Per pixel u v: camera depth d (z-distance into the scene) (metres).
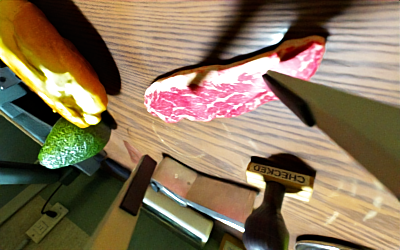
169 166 0.234
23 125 0.330
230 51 0.092
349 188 0.119
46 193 0.671
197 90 0.111
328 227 0.169
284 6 0.068
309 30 0.070
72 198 0.662
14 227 0.591
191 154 0.204
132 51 0.129
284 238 0.100
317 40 0.065
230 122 0.131
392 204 0.111
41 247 0.556
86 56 0.165
